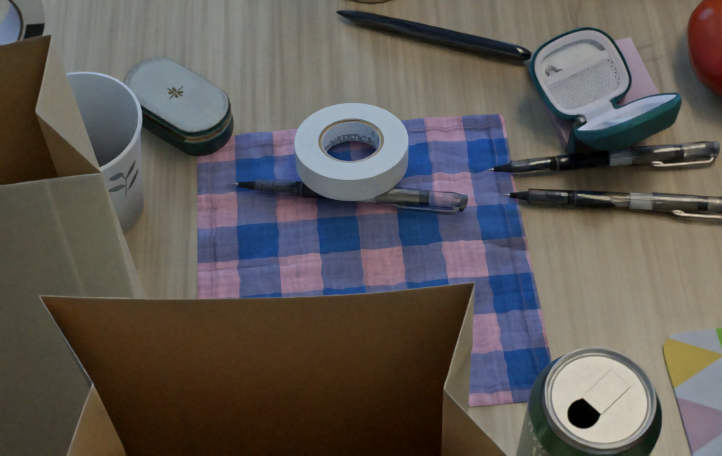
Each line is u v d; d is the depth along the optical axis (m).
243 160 0.838
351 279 0.786
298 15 0.910
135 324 0.480
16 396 0.626
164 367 0.514
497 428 0.730
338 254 0.796
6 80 0.552
